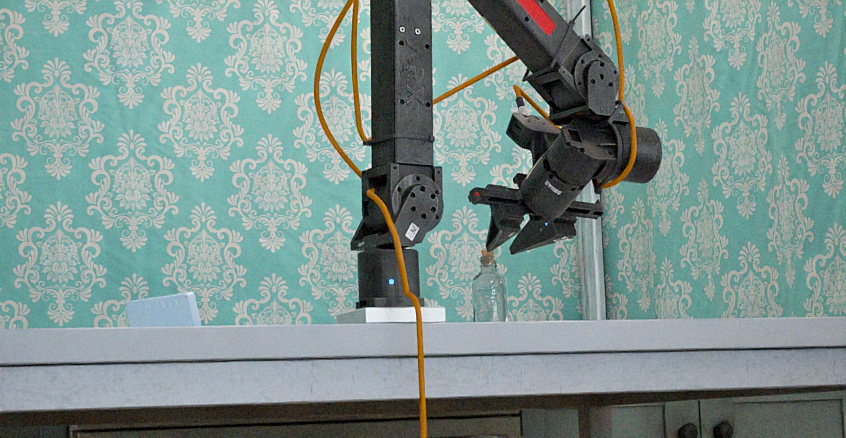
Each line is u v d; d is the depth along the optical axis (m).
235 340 1.672
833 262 2.383
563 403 2.866
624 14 2.937
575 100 1.929
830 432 3.401
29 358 1.599
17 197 2.647
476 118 2.941
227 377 1.675
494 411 3.085
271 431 2.932
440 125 2.924
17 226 2.641
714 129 2.650
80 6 2.723
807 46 2.443
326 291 2.815
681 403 3.284
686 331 1.855
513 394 1.783
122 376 1.638
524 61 1.939
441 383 1.756
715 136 2.648
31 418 2.548
